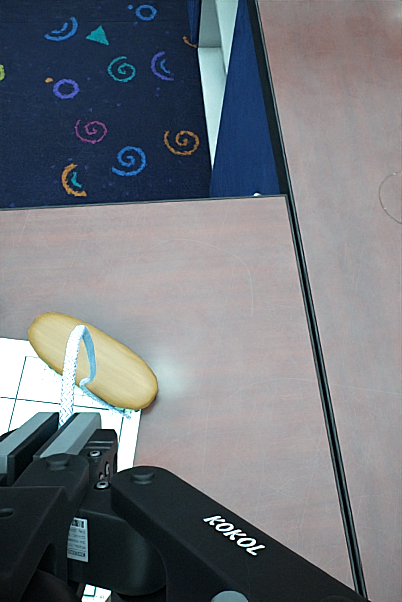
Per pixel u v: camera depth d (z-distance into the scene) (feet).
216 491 1.475
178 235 1.751
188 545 0.238
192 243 1.745
